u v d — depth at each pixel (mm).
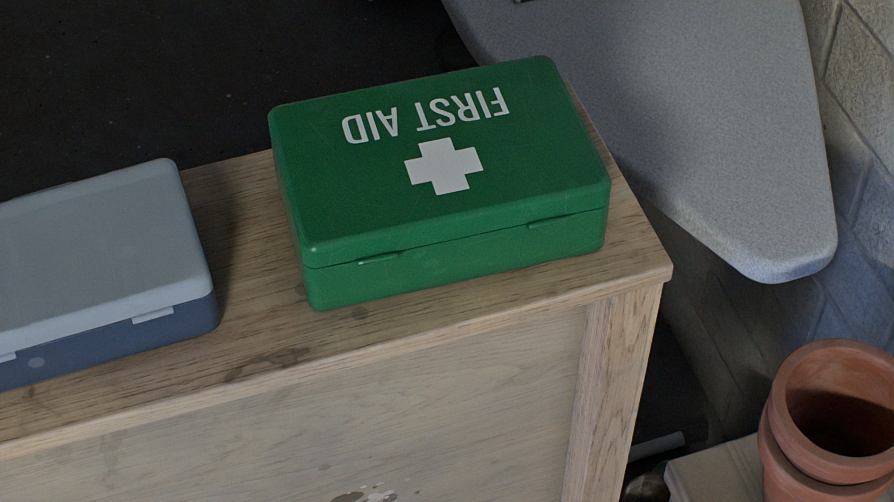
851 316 1544
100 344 904
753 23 1348
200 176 1043
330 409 1074
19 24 2697
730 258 1162
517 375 1129
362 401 1081
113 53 2631
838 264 1546
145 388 911
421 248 927
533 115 979
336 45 2638
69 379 916
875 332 1495
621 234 1002
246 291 968
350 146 959
